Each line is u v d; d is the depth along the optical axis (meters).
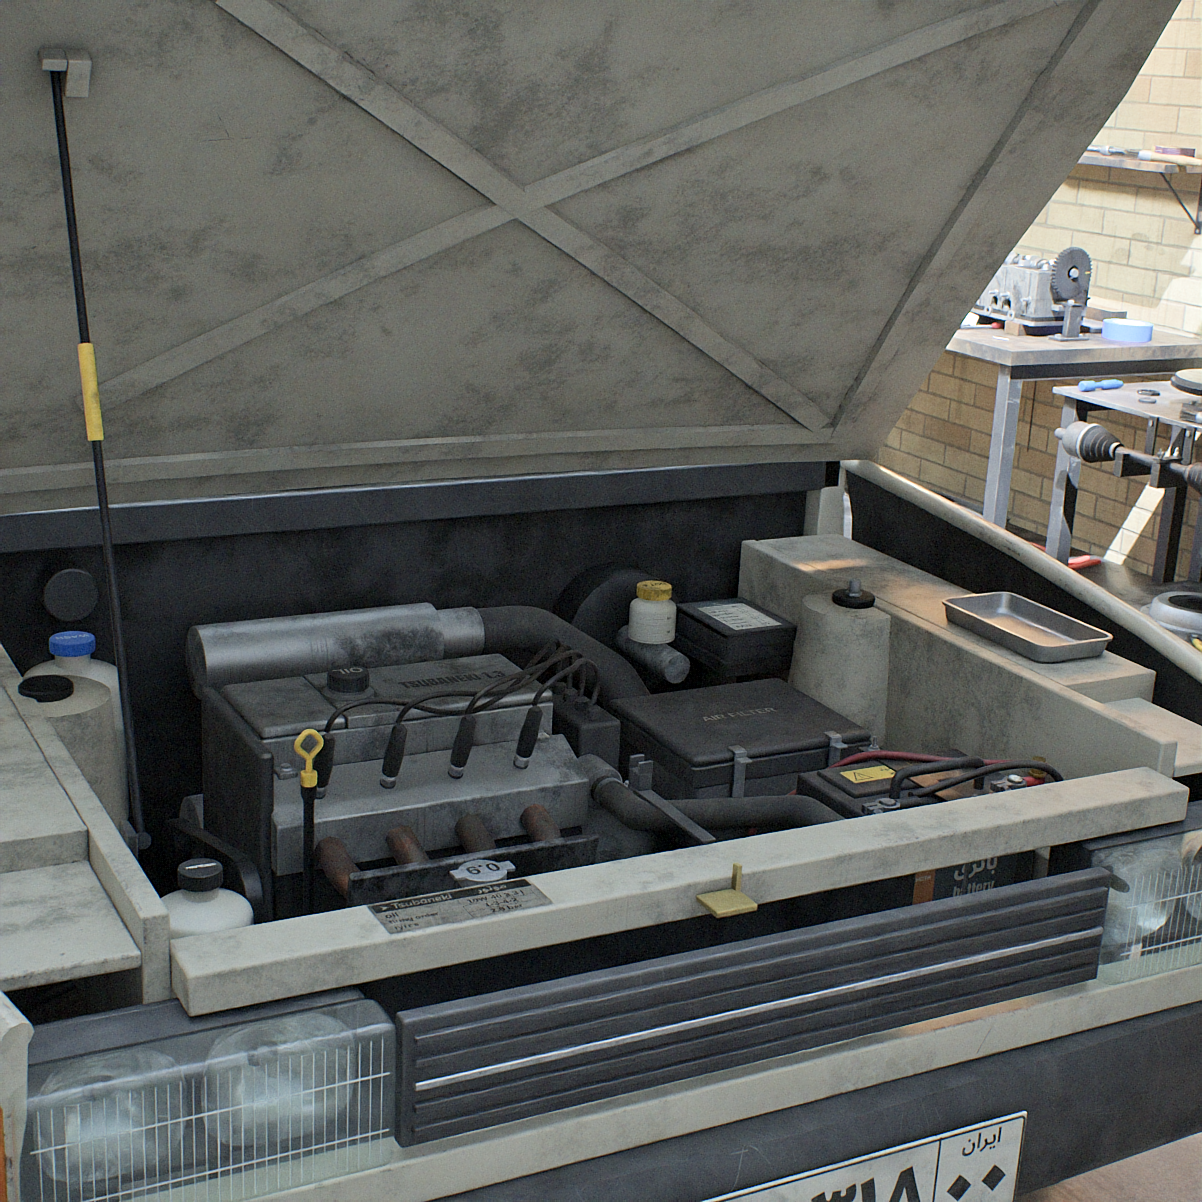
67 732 1.994
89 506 2.336
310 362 2.226
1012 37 2.130
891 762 2.241
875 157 2.246
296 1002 1.572
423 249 2.117
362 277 2.122
